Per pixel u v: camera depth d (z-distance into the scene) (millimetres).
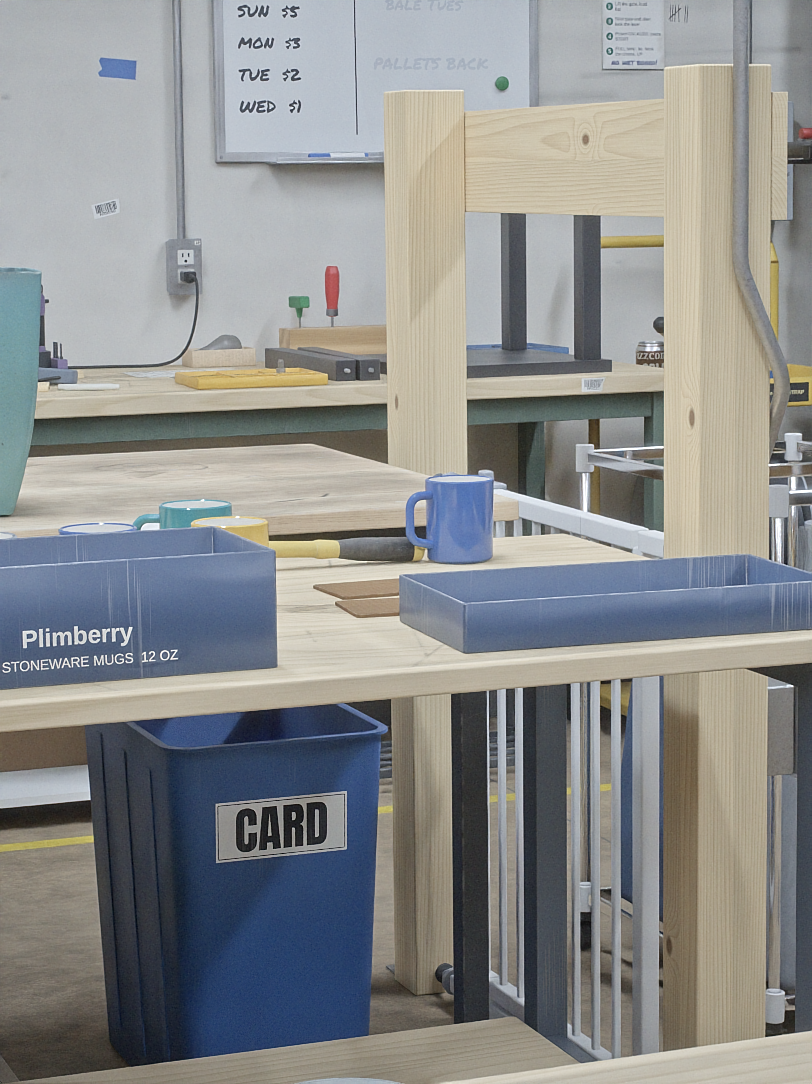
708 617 2489
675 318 3025
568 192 3486
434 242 3800
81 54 5426
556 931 3196
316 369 5145
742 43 2929
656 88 5889
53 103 5418
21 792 4968
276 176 5604
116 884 3593
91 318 5500
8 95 5384
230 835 3311
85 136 5450
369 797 3371
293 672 2341
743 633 2502
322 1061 3071
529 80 5766
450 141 3790
